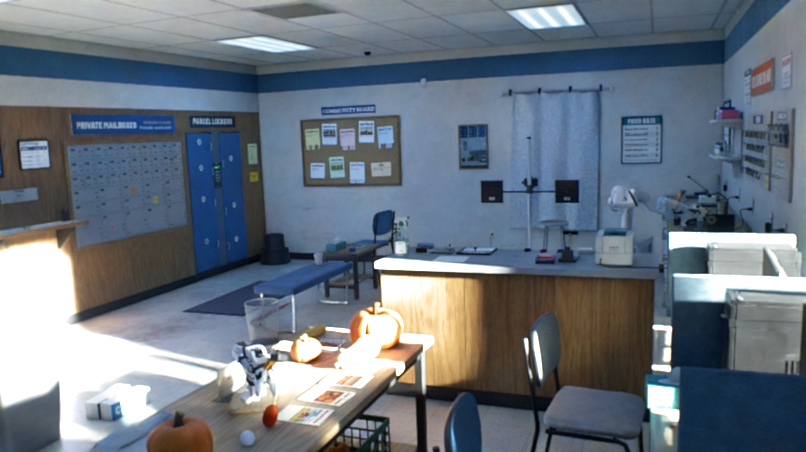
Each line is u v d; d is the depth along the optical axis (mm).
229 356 5285
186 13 5345
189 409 2343
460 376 4180
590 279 3805
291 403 2370
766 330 2071
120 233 6953
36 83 5960
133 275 7151
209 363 5131
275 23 6001
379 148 8769
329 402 2358
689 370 1430
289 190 9365
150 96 7347
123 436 2124
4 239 5687
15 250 5791
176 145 7753
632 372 3792
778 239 3078
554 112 7804
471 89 8234
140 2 4843
